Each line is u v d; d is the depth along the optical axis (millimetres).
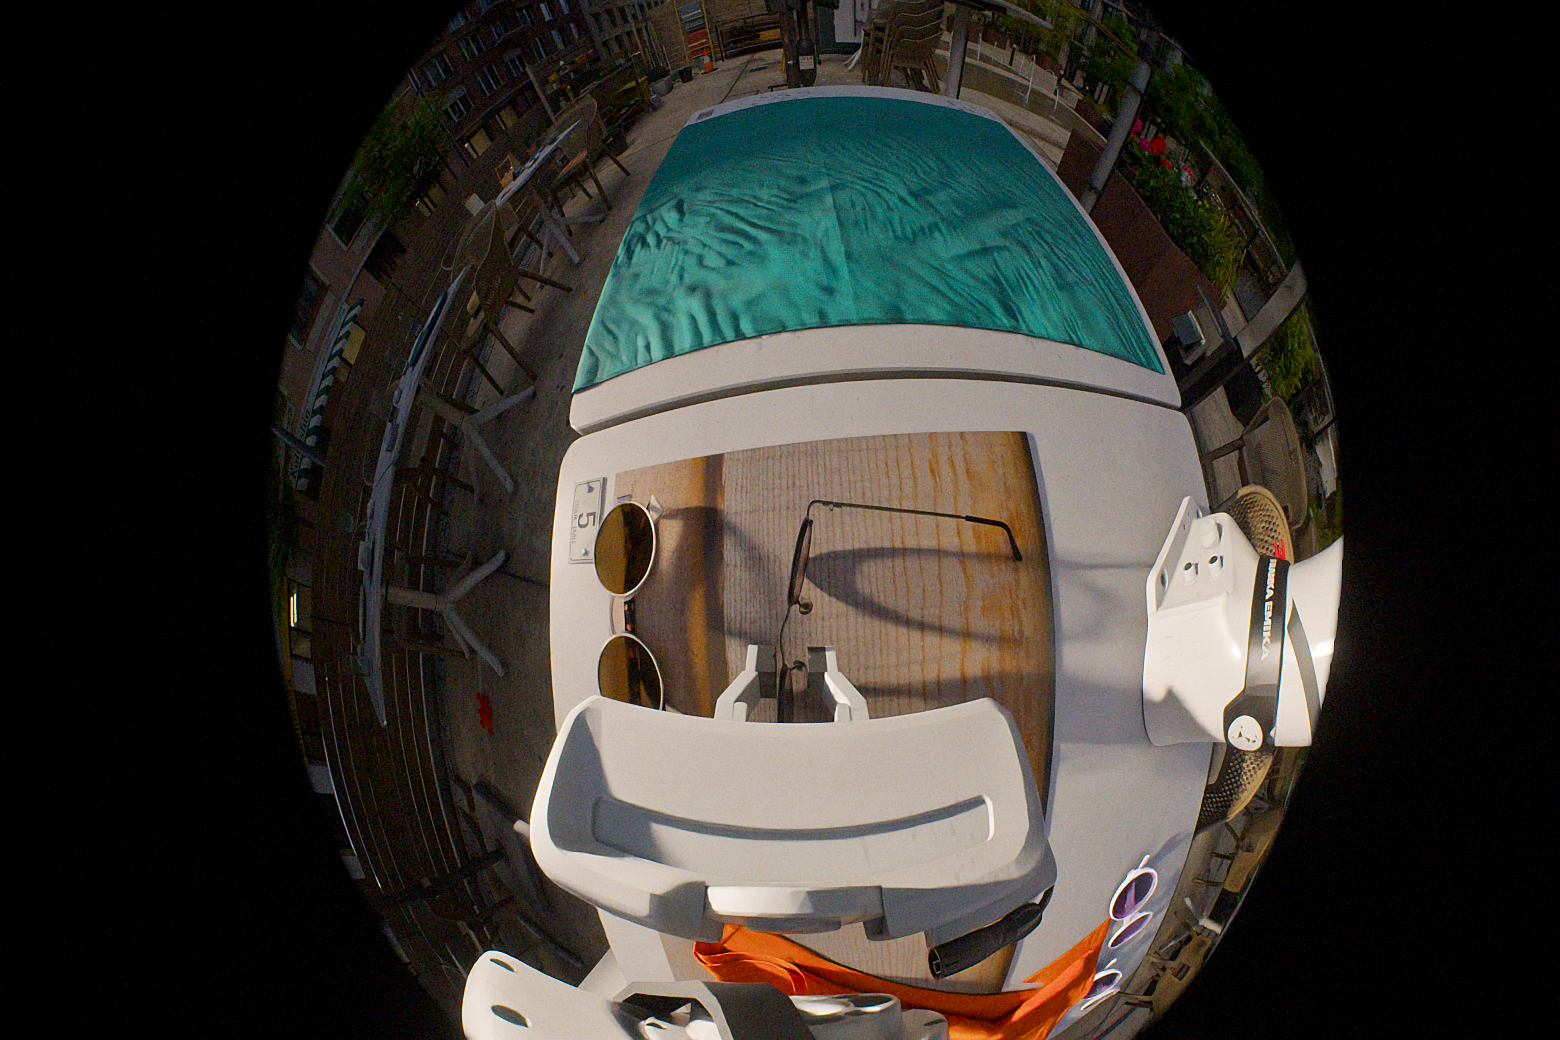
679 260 253
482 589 1040
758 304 226
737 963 119
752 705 141
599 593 194
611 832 66
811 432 201
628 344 236
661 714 107
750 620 181
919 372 208
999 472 184
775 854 71
